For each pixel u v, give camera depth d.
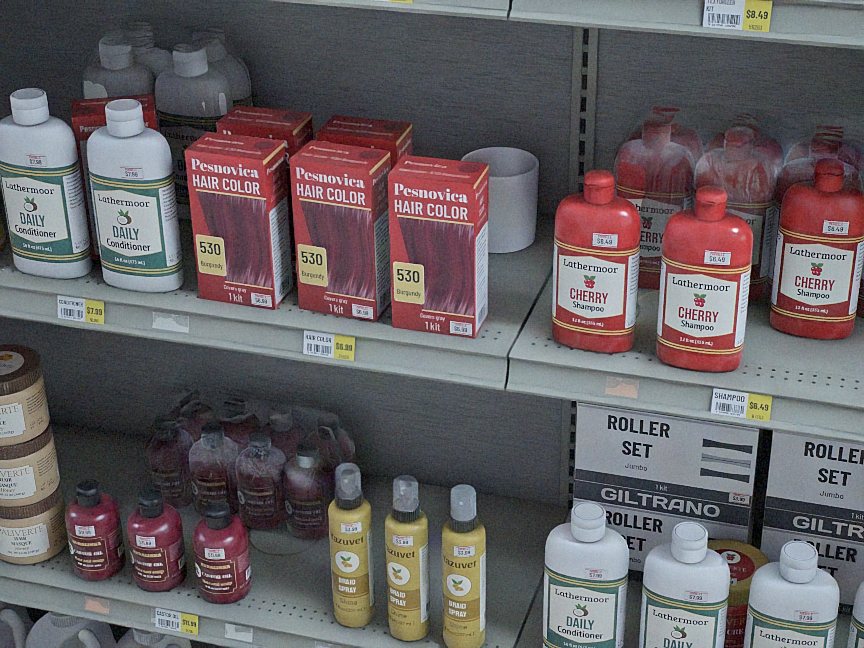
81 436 2.115
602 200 1.429
